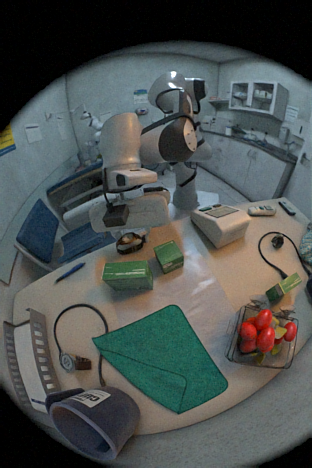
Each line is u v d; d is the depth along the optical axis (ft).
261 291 0.951
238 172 5.550
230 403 0.500
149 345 0.746
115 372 0.624
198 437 0.268
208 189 6.433
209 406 0.502
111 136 0.501
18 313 0.687
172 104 0.607
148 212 0.912
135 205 0.872
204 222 1.149
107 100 2.746
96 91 1.851
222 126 5.078
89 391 0.389
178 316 0.857
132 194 6.236
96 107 2.826
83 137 4.025
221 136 5.018
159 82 0.433
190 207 2.463
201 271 1.051
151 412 0.470
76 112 2.409
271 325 0.673
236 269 1.064
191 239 1.233
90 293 0.934
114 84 1.925
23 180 1.049
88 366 0.572
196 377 0.629
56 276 1.000
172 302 0.918
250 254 1.146
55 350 0.616
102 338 0.730
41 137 1.123
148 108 4.215
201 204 2.593
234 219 1.041
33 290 0.883
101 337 0.735
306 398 0.184
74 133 3.474
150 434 0.339
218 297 0.935
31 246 1.190
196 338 0.776
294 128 2.269
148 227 1.005
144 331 0.796
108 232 2.524
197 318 0.857
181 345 0.752
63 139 2.490
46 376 0.414
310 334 0.691
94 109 2.877
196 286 0.984
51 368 0.484
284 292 0.744
